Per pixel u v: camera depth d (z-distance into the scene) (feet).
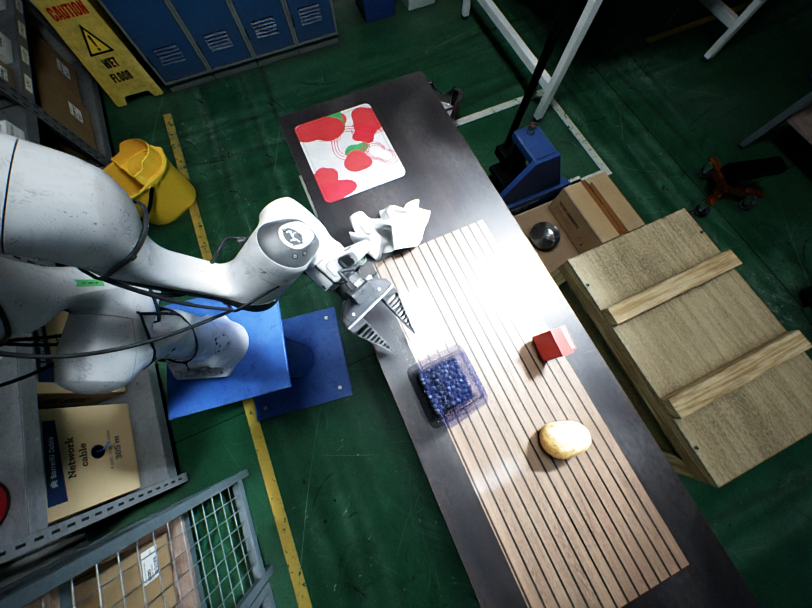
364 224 2.464
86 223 0.910
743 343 3.060
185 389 2.653
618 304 3.073
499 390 2.189
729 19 6.032
